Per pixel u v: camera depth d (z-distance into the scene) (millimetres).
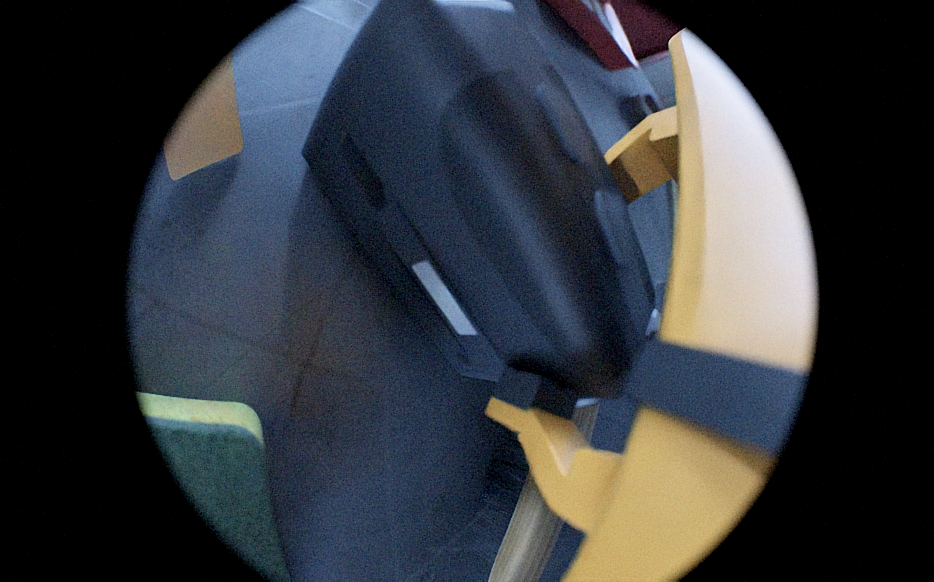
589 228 59
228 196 76
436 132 50
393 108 52
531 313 68
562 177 54
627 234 68
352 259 104
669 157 71
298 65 88
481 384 137
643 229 299
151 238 58
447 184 58
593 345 65
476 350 96
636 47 2144
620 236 64
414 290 95
